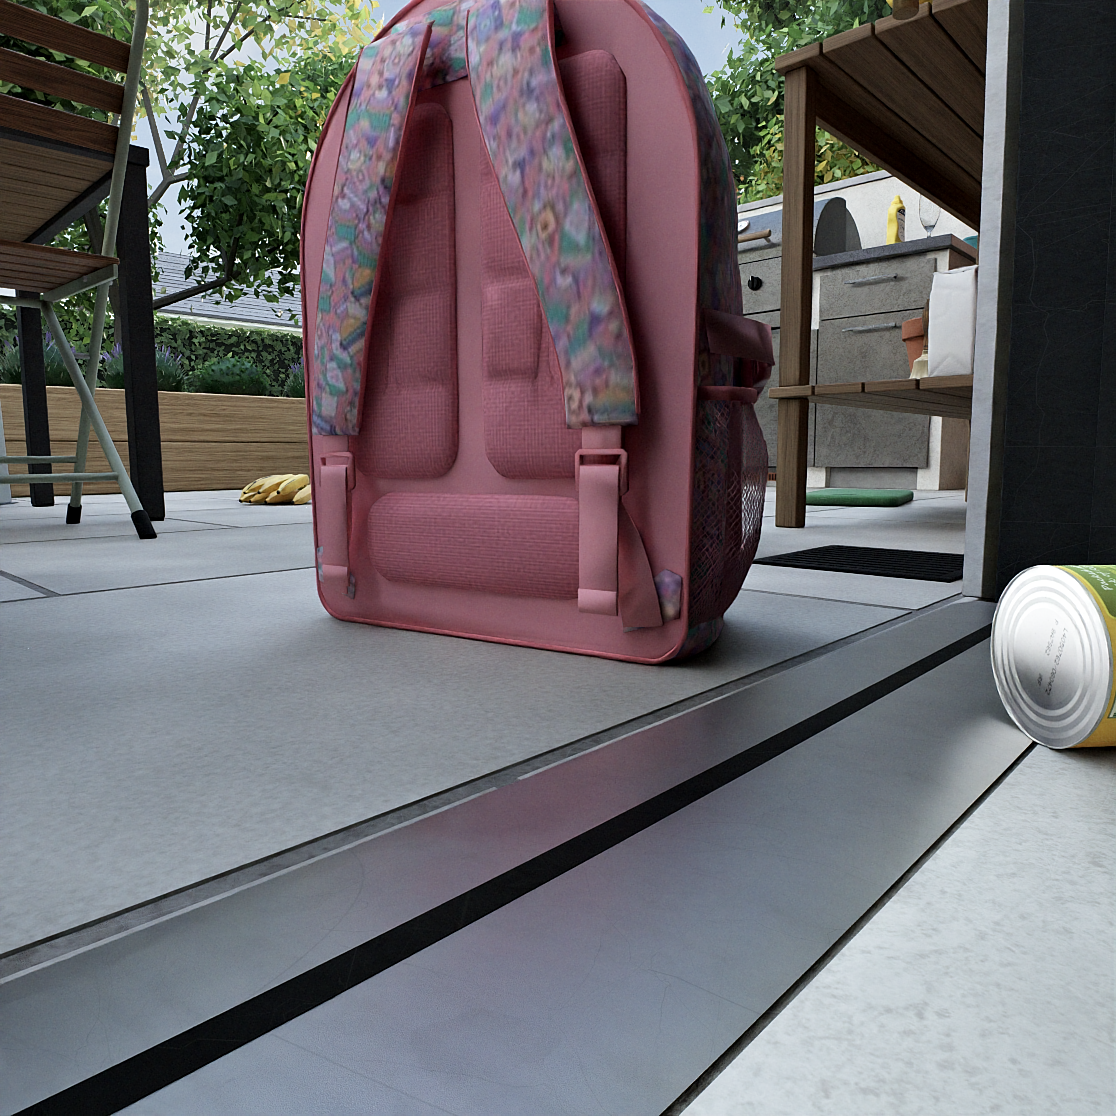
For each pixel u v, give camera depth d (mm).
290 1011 167
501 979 178
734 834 247
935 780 288
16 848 246
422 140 503
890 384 1215
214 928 197
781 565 884
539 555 489
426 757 323
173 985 175
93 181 1675
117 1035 159
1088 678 303
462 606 536
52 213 1879
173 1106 141
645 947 189
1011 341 609
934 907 211
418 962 184
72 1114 139
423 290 518
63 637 546
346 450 551
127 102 1248
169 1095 144
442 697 405
